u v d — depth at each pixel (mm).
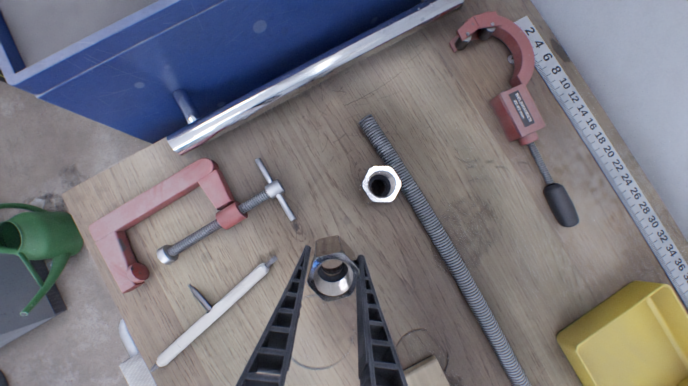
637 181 294
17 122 1129
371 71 296
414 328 272
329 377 265
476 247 281
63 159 1121
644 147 347
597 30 328
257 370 126
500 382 269
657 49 287
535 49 303
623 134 362
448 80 298
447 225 283
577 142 296
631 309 251
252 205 262
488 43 303
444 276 278
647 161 352
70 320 1062
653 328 277
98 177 275
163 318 265
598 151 294
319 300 271
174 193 261
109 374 1049
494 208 286
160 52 209
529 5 310
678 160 320
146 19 180
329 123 289
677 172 327
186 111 253
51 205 1102
